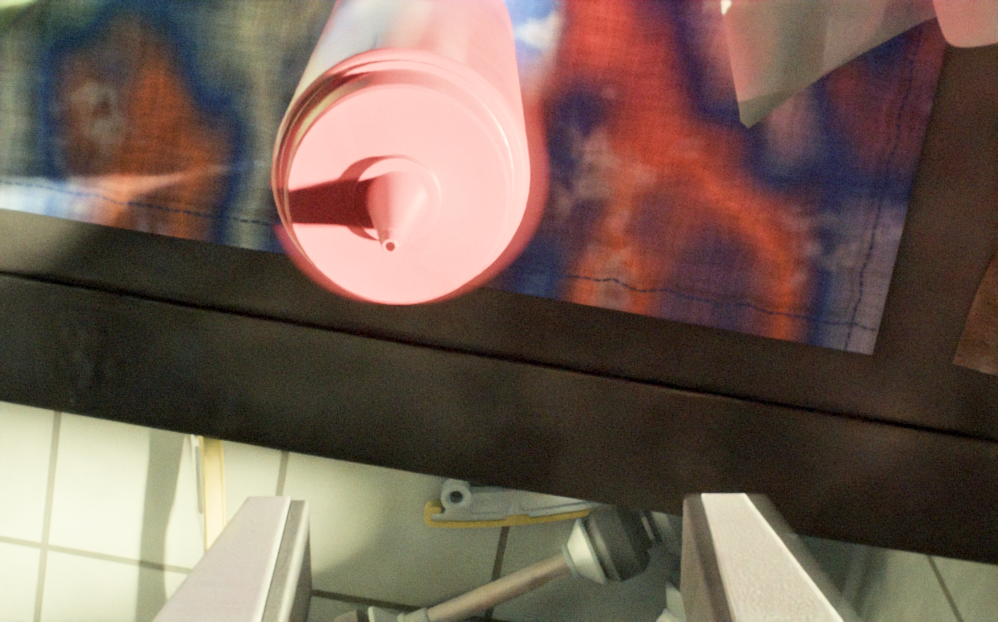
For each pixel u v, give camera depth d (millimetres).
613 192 558
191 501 838
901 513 590
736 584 183
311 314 570
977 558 595
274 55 545
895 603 788
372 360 575
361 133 376
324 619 856
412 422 581
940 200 560
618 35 543
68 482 835
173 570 848
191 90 548
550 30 543
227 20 542
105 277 566
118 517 840
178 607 179
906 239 563
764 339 573
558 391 578
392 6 439
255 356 574
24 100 549
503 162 379
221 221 560
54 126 551
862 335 570
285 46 544
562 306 569
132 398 578
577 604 853
